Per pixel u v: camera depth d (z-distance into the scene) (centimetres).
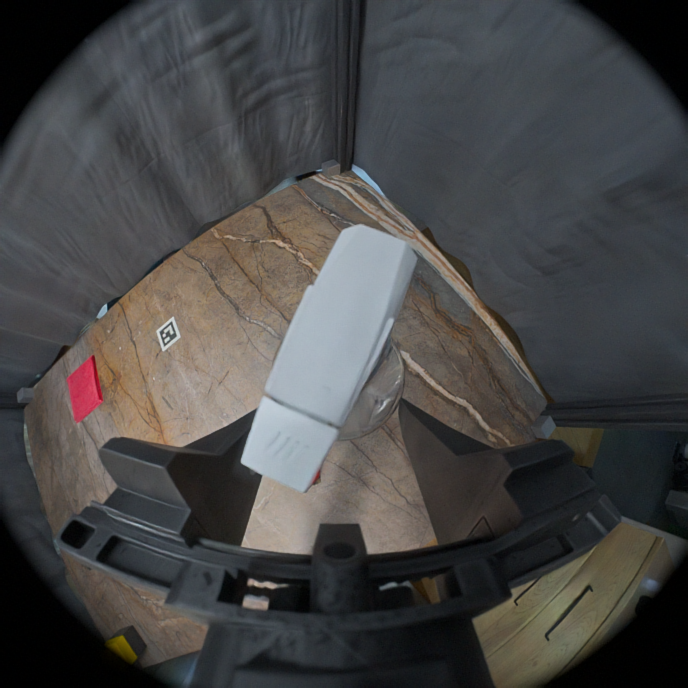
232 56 21.5
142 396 39.1
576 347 31.5
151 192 32.9
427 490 8.3
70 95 11.8
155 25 12.2
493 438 40.6
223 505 5.8
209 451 6.2
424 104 28.8
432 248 52.2
